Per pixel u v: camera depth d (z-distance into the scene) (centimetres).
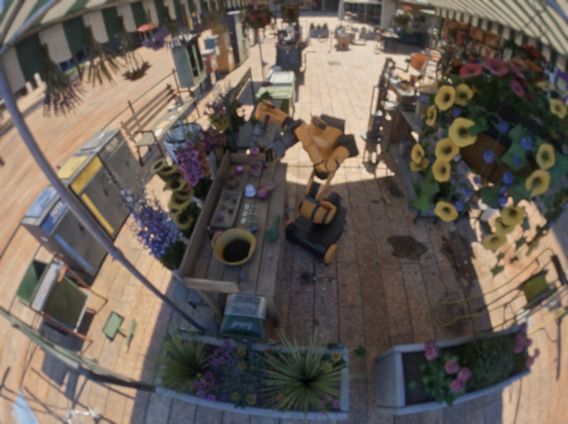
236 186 192.1
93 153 223.6
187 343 128.8
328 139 153.1
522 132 24.3
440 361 112.4
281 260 206.8
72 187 194.8
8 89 34.5
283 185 190.5
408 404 105.5
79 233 203.6
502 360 86.7
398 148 331.6
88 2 52.4
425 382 99.8
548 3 11.7
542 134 28.3
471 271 202.9
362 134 379.0
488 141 32.2
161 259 147.8
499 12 124.3
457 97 34.8
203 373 126.7
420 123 254.0
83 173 208.8
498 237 34.4
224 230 163.1
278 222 165.0
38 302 122.2
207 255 149.8
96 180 227.4
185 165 167.6
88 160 214.3
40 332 168.9
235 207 176.5
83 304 182.2
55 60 52.5
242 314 165.2
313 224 241.7
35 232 165.7
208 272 141.2
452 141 35.7
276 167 207.0
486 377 89.3
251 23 227.3
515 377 91.6
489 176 36.5
